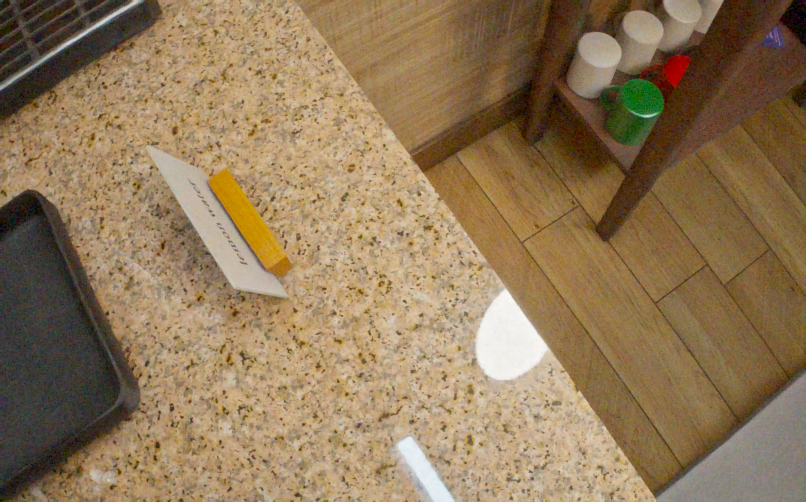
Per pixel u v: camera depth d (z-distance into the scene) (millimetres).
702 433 1239
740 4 654
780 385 1272
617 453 320
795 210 1381
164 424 312
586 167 1377
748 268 1336
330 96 365
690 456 1226
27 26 350
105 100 359
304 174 351
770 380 1274
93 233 336
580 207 1351
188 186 305
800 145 1428
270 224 342
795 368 1283
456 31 985
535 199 1350
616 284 1310
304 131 358
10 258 327
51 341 316
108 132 353
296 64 370
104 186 344
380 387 323
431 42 972
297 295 333
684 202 1368
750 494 985
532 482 314
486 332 333
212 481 306
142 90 361
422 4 873
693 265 1330
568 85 1152
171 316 327
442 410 321
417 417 320
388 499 309
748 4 644
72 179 344
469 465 315
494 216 1336
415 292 336
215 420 314
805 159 1419
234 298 331
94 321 299
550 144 1387
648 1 1289
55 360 314
